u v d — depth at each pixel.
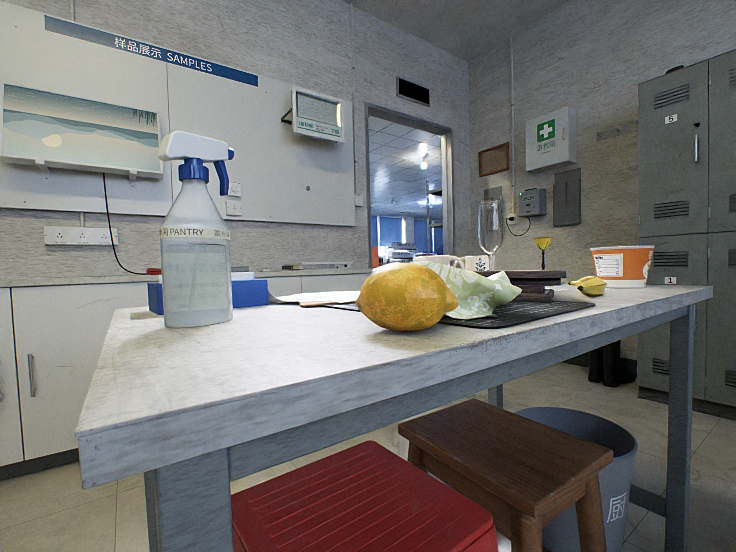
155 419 0.169
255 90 2.163
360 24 2.659
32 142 1.491
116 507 1.185
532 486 0.553
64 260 1.686
